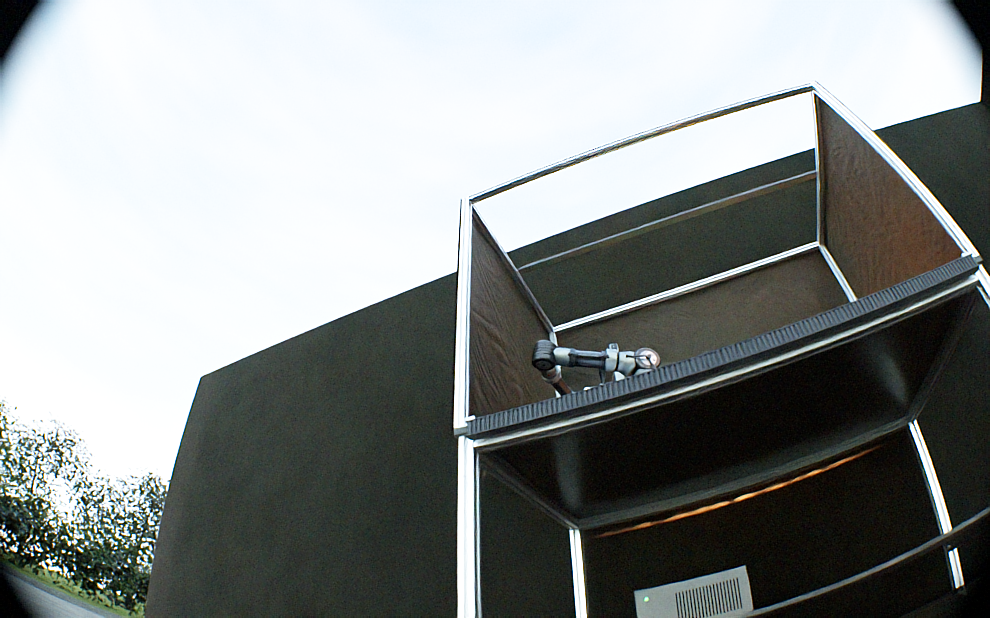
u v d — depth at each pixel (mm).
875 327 918
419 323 3306
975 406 1329
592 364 1497
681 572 1676
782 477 1702
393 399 2988
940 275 830
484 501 2292
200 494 3327
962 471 1235
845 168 1552
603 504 1756
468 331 1515
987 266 1574
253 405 3669
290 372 3683
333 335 3696
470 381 1499
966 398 1376
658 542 1801
